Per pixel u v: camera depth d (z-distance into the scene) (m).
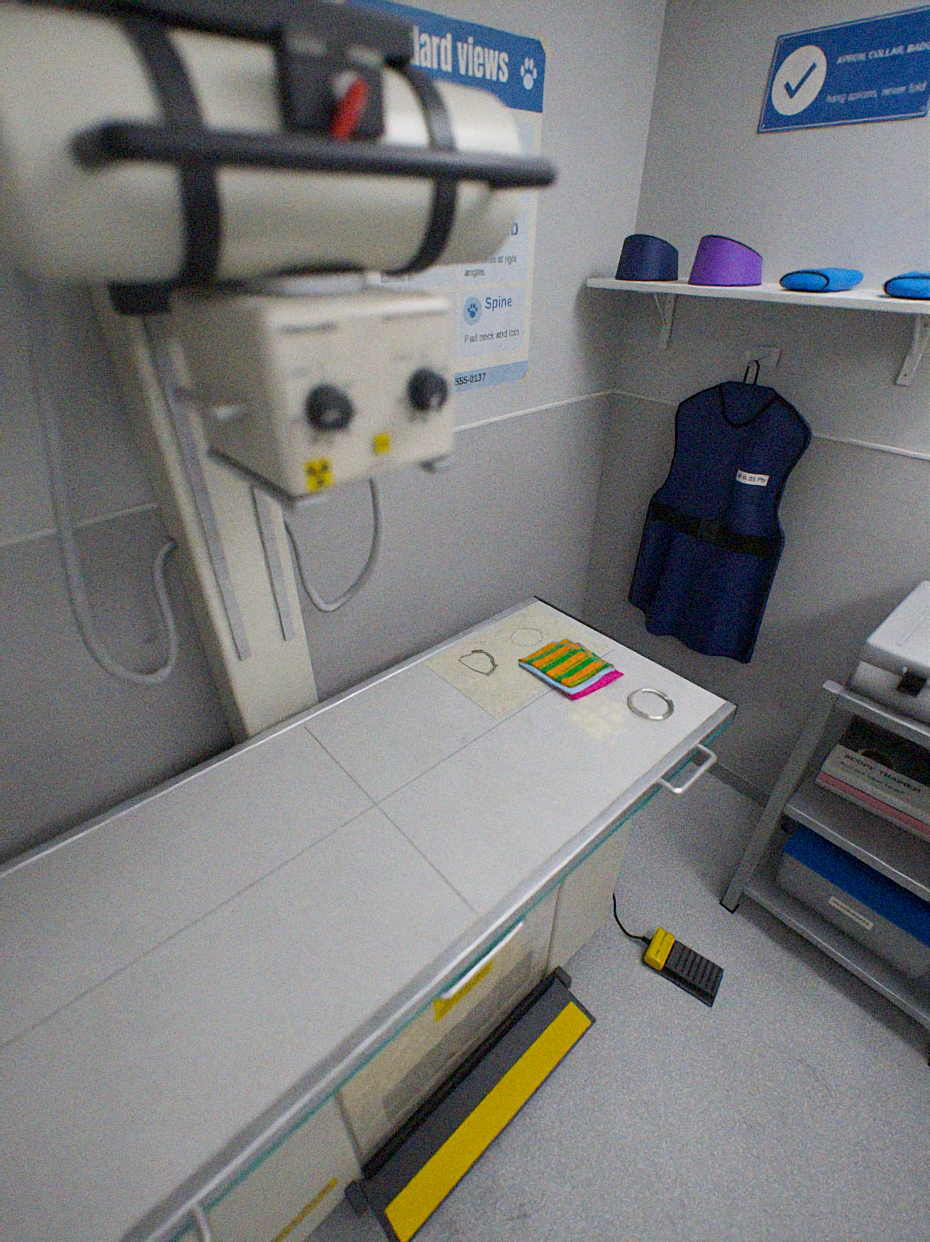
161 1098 0.702
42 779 1.170
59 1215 0.619
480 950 0.873
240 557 1.077
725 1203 1.204
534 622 1.548
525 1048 1.298
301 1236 1.061
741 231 1.428
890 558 1.450
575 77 1.293
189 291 0.593
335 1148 0.987
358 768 1.131
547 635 1.499
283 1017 0.774
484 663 1.402
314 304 0.503
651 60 1.410
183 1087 0.711
